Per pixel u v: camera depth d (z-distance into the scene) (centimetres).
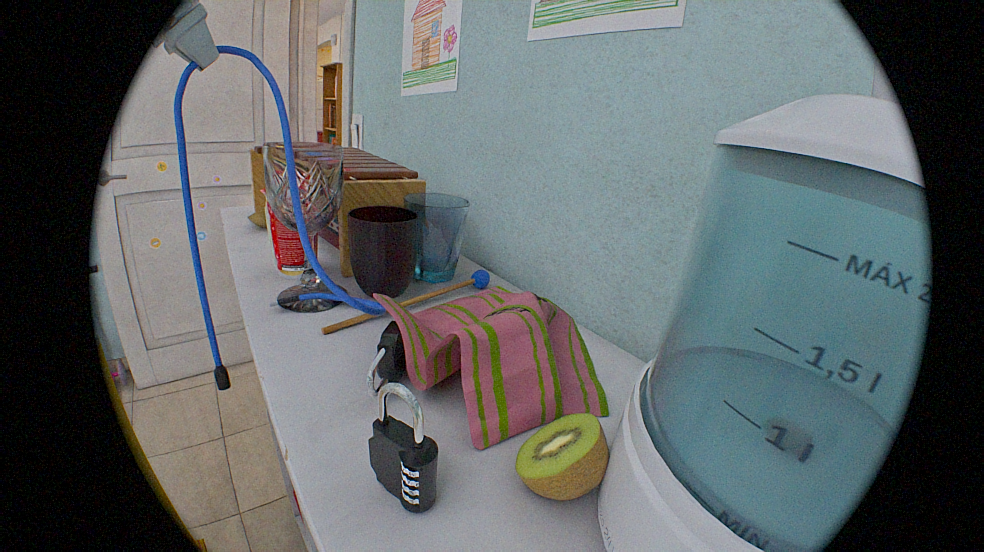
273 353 31.1
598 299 43.2
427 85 64.5
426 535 18.7
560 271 47.1
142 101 113.7
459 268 55.3
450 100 60.0
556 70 42.7
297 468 21.2
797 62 24.9
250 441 135.1
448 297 45.9
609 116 38.4
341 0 341.1
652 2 32.5
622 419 20.1
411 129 71.4
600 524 19.5
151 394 143.3
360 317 37.4
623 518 16.9
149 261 134.5
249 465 125.0
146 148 121.6
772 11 25.3
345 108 95.1
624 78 36.4
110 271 122.8
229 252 50.2
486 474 23.1
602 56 37.8
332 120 390.4
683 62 31.6
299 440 23.2
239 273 44.3
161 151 126.2
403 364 30.1
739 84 28.5
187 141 131.4
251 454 129.7
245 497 112.8
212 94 131.9
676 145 33.6
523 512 20.8
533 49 44.8
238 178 149.6
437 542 18.5
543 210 47.8
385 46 75.5
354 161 55.0
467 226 61.6
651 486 15.4
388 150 80.7
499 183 53.7
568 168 43.7
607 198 40.2
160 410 136.8
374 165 53.2
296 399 26.6
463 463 23.6
